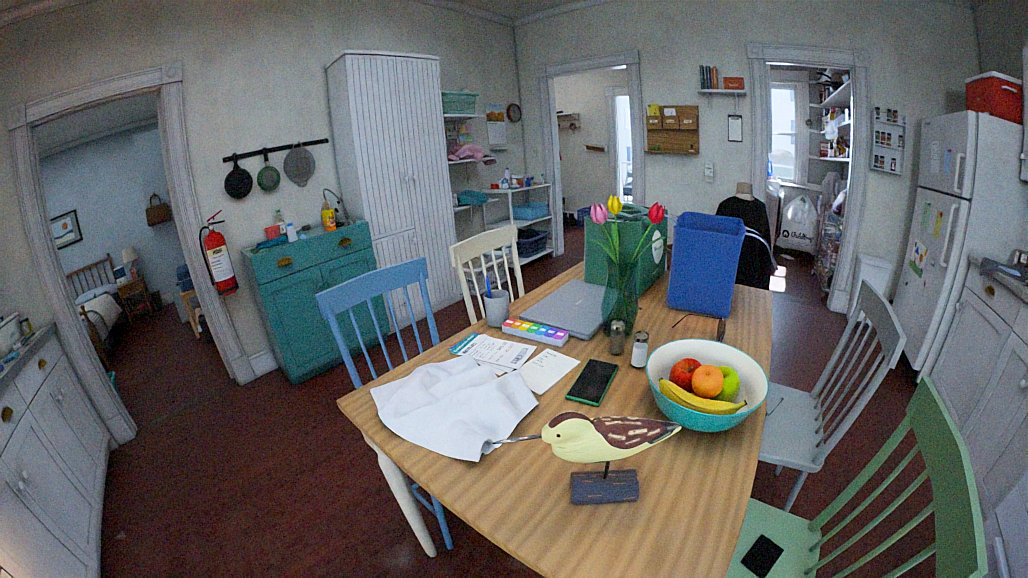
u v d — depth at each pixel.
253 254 1.670
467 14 2.780
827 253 2.471
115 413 1.279
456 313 2.853
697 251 0.885
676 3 2.130
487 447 0.579
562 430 0.406
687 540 0.353
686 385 0.588
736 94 2.085
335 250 2.005
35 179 0.747
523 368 0.792
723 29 1.986
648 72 2.597
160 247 2.783
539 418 0.638
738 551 0.508
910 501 0.600
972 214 0.669
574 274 1.338
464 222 3.382
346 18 1.982
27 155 0.662
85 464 0.831
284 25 1.676
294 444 1.514
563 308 1.020
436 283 2.825
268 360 2.149
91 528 0.622
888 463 0.813
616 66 2.773
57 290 0.957
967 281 0.746
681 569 0.316
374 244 2.325
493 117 3.363
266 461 1.386
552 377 0.749
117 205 3.007
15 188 0.646
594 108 4.816
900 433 0.325
